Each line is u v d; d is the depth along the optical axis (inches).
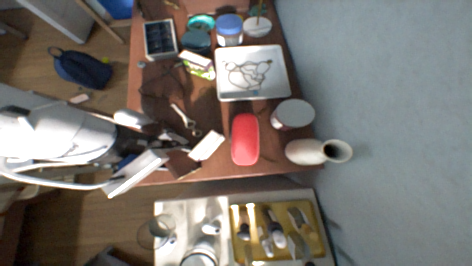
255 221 16.20
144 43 18.89
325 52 12.17
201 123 15.63
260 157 14.43
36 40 64.22
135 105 16.50
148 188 45.68
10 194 34.79
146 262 40.43
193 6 18.36
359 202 11.15
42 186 37.98
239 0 18.26
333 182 13.94
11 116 4.73
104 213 44.19
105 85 56.57
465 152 5.56
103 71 54.20
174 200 17.27
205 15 18.74
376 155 9.16
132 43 18.96
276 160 14.30
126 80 56.84
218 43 18.45
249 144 13.19
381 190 9.20
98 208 44.63
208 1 17.97
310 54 14.27
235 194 17.28
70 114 6.29
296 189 17.13
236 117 13.94
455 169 5.89
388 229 9.16
